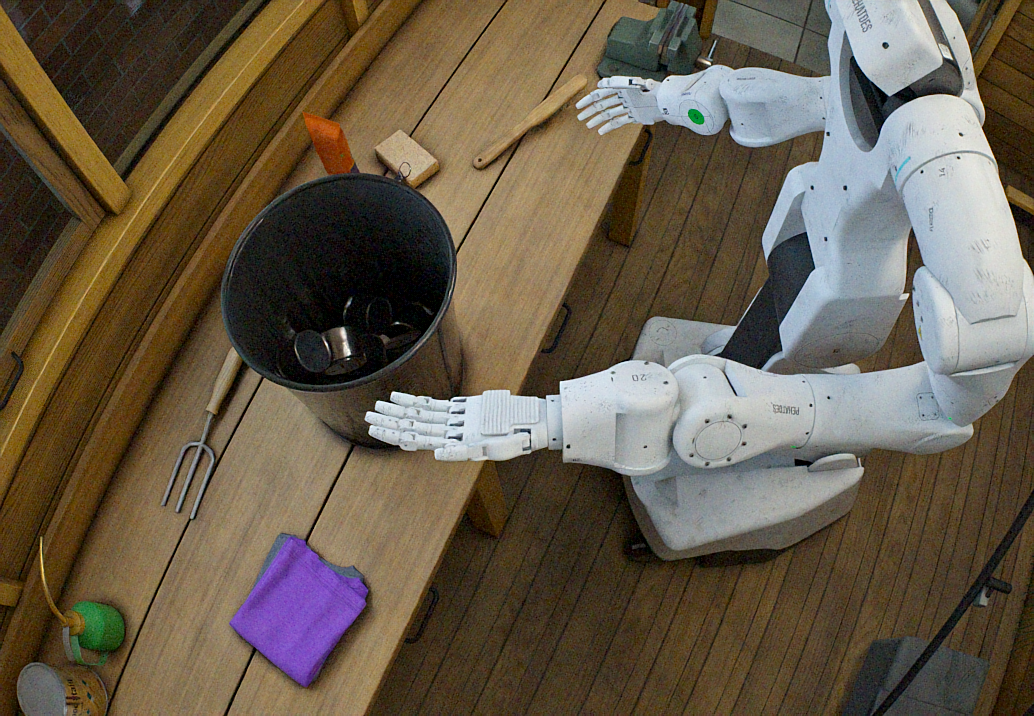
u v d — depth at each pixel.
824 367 1.043
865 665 1.610
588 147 1.306
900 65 0.511
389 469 1.099
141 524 1.068
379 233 1.002
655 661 1.792
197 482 1.094
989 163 0.517
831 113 0.725
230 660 0.991
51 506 1.018
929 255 0.538
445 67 1.390
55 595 1.004
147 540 1.058
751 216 2.266
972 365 0.540
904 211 0.721
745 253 2.217
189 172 1.095
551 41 1.412
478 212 1.263
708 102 0.986
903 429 0.732
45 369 0.849
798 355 0.994
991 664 1.720
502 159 1.300
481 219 1.254
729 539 1.572
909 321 2.125
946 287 0.523
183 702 0.963
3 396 0.832
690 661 1.788
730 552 1.710
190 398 1.146
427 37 1.426
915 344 2.096
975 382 0.581
